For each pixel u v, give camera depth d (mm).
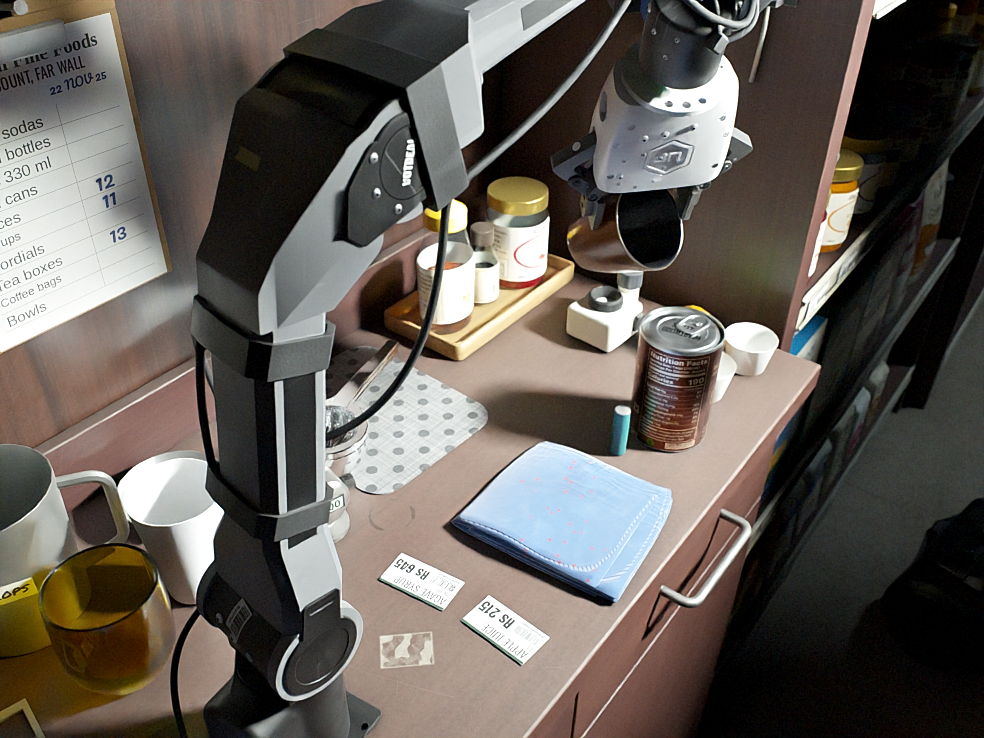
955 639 1604
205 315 425
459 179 427
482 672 652
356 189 384
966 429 2258
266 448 439
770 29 853
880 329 1712
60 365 732
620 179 694
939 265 1900
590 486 791
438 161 411
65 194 654
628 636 832
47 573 631
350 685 641
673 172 695
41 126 620
